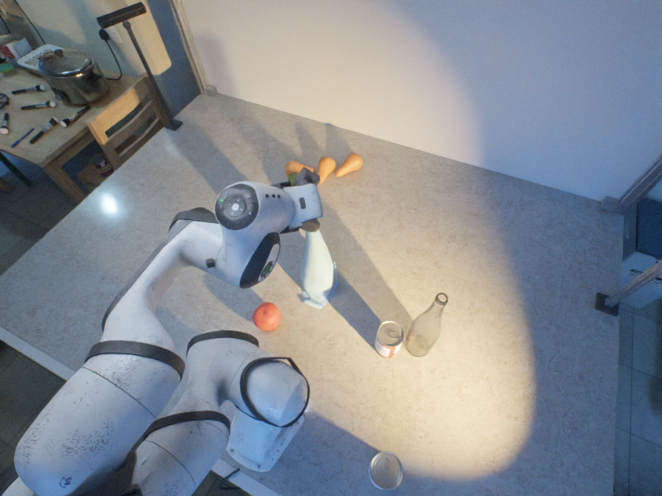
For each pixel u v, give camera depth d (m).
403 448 0.922
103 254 1.280
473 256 1.232
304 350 1.069
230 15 1.427
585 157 1.246
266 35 1.425
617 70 1.016
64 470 0.365
